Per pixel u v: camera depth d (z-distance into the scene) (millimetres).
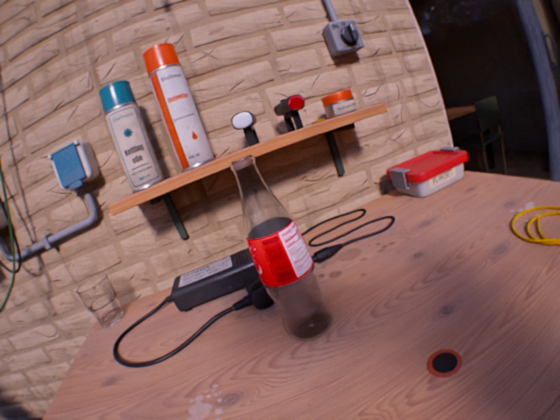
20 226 465
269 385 239
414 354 214
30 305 491
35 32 401
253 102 565
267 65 558
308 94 592
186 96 441
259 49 548
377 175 667
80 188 474
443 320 236
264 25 541
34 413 513
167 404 238
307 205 630
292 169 612
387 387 192
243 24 530
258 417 203
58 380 531
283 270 257
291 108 473
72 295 522
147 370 302
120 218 530
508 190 415
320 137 615
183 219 568
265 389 235
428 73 667
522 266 242
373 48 612
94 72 468
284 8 545
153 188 403
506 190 419
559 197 312
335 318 308
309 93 592
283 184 610
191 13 498
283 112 499
